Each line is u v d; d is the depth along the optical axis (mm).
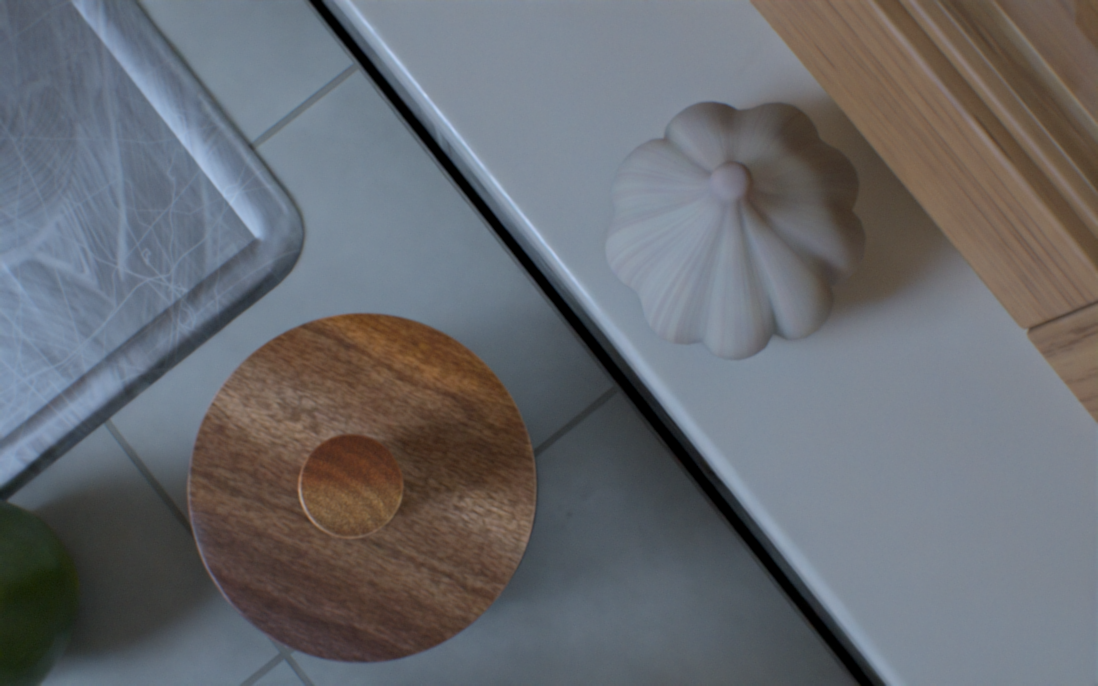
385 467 424
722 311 332
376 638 448
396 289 576
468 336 574
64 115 579
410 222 578
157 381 571
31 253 573
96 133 578
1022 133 264
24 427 566
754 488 358
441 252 577
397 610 449
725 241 326
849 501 358
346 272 576
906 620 355
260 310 575
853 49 291
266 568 450
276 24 586
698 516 569
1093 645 355
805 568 357
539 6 369
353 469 424
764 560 667
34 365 569
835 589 356
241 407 454
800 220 328
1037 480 359
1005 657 355
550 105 367
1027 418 360
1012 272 298
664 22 369
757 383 361
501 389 455
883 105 297
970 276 364
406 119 694
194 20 585
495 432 454
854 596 356
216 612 563
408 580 450
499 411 455
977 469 359
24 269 573
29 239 574
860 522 358
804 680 563
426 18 369
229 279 572
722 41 369
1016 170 268
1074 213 267
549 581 566
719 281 329
